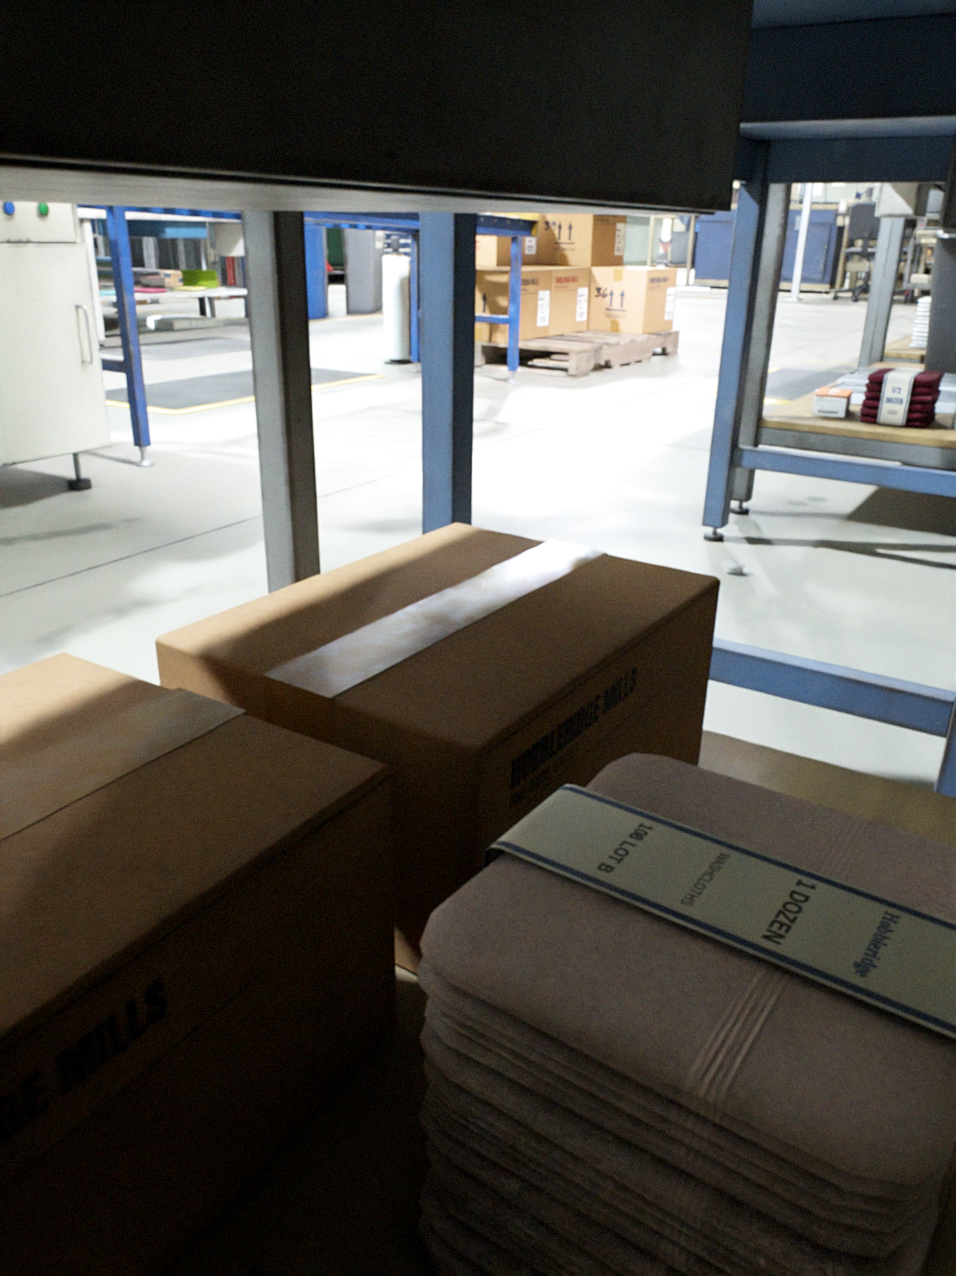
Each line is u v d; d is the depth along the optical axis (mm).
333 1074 449
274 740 452
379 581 659
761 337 2093
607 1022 282
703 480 2555
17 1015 293
